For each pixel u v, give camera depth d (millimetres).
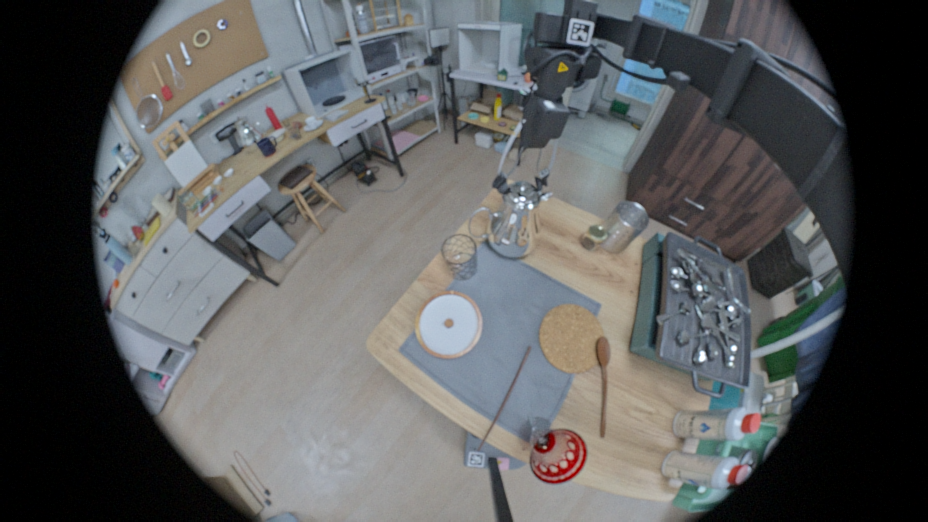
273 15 801
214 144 878
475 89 2268
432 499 530
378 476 583
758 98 50
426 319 451
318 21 1071
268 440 571
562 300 489
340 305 1137
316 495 437
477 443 628
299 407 742
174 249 602
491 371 394
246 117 939
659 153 1243
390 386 879
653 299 404
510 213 461
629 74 185
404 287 1227
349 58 1212
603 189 1777
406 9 1573
